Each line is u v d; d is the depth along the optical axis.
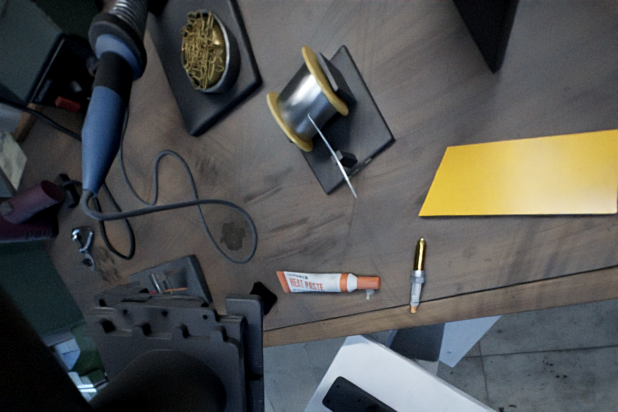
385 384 0.432
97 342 0.147
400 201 0.283
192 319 0.144
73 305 1.451
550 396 1.098
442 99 0.238
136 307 0.142
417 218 0.283
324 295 0.366
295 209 0.336
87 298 0.644
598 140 0.204
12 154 0.542
